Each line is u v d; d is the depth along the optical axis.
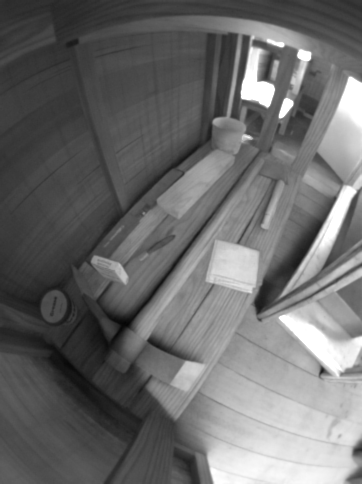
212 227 0.560
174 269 0.501
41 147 0.307
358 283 0.483
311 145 0.624
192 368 0.407
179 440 0.477
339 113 0.870
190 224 0.617
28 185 0.329
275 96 0.651
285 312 0.501
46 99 0.244
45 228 0.433
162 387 0.406
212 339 0.463
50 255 0.491
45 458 0.149
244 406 0.537
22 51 0.102
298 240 0.846
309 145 0.630
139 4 0.077
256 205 0.662
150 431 0.262
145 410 0.375
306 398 0.528
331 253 0.620
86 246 0.626
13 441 0.129
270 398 0.544
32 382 0.348
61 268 0.560
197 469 0.336
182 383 0.389
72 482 0.130
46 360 0.521
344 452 0.347
